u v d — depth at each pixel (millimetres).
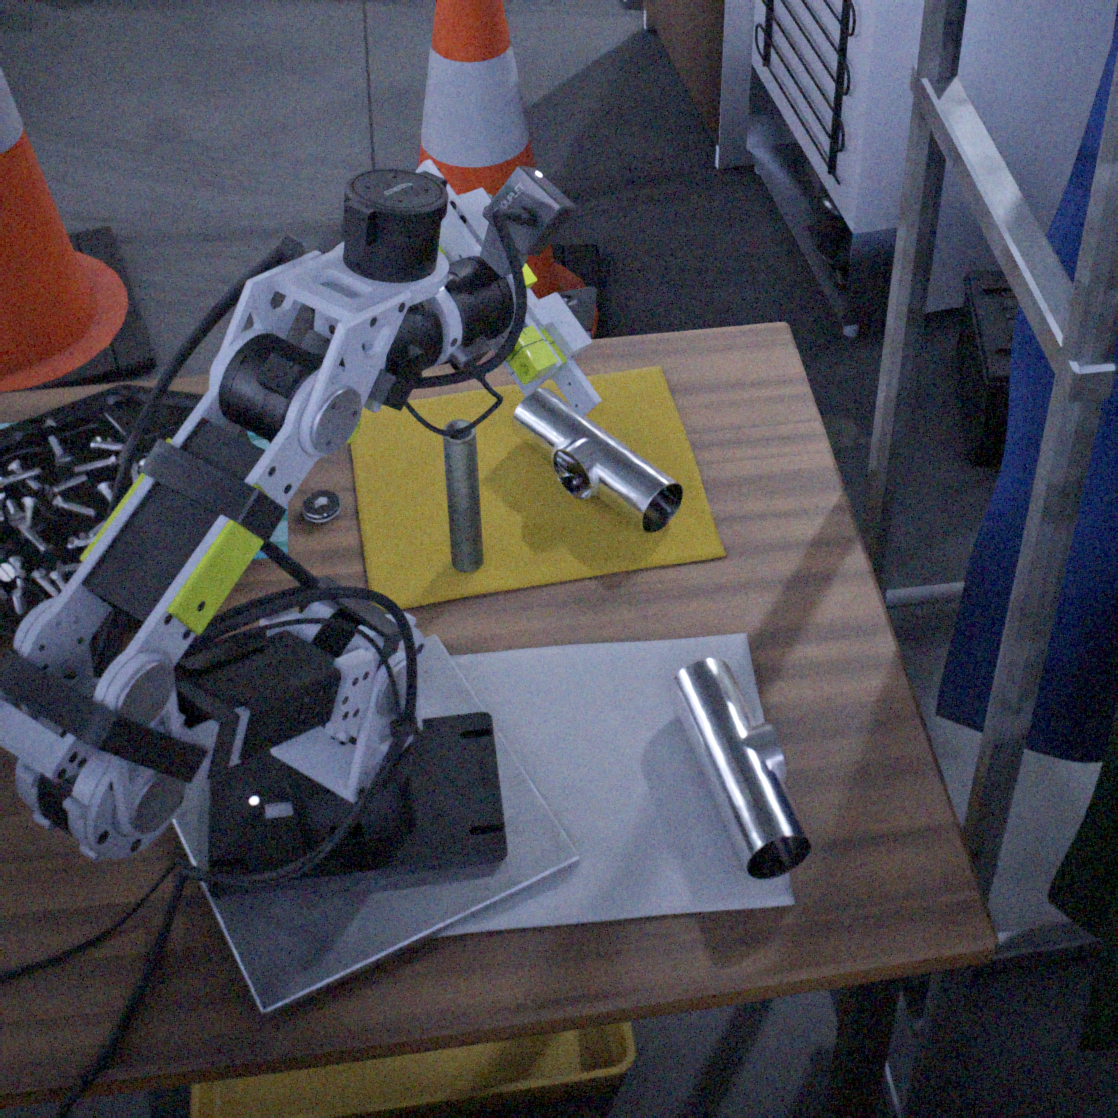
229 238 2878
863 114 2494
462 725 1353
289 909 1230
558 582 1505
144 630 962
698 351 1755
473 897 1245
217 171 3026
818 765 1367
